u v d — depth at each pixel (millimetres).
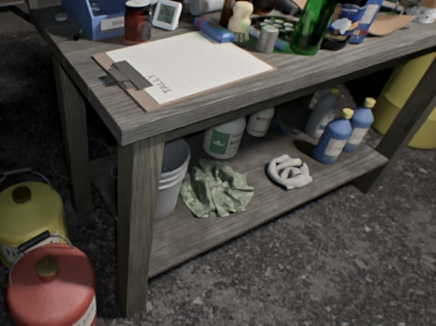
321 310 1175
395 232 1416
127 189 754
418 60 1636
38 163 1683
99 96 641
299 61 756
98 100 635
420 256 1335
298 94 849
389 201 1539
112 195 1257
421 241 1386
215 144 1370
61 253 1065
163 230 1149
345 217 1469
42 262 975
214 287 1230
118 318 1145
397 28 861
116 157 1072
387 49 810
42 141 1806
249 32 852
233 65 727
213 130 1343
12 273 1028
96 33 811
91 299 1003
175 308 1173
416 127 1329
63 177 1590
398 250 1354
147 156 687
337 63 752
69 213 1462
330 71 752
